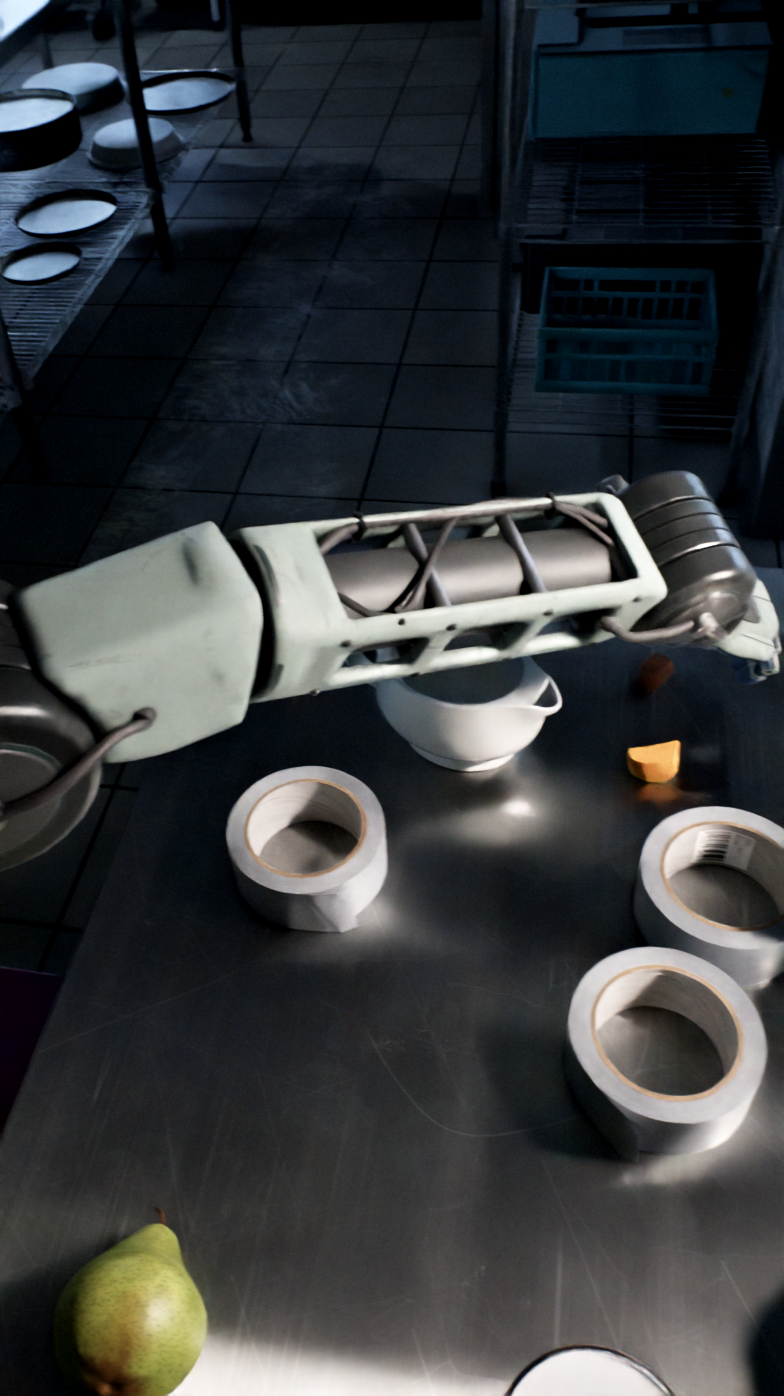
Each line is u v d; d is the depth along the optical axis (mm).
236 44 4024
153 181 3358
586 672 934
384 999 743
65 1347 559
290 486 2690
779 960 713
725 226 2083
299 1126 689
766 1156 652
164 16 5512
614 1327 598
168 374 3109
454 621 571
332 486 2675
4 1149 696
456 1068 706
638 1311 602
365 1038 725
